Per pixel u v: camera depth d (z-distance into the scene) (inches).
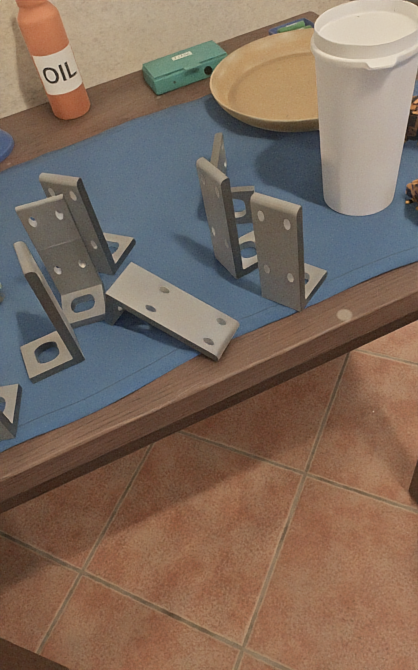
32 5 25.84
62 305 20.18
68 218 18.17
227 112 27.92
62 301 20.31
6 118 31.25
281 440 48.80
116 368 18.31
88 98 30.29
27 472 16.62
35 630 41.69
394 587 39.94
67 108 29.45
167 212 23.39
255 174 24.14
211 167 17.39
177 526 45.21
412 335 53.96
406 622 38.42
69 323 19.35
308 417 49.87
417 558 40.96
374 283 19.13
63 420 17.32
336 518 43.72
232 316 19.01
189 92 30.01
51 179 18.45
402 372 51.43
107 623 41.26
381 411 49.17
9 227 24.37
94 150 27.42
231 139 26.30
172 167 25.50
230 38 33.73
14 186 26.44
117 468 49.43
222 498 46.17
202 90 29.93
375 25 17.80
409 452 46.33
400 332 54.40
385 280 19.15
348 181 20.22
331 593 40.30
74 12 30.21
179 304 18.33
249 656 38.51
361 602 39.63
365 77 16.91
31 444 16.99
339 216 21.62
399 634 38.02
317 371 52.91
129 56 32.97
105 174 25.98
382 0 18.06
